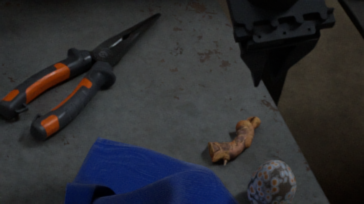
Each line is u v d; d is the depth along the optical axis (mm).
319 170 2074
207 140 998
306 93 2233
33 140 967
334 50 2351
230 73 1071
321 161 2093
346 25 2423
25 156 951
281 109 2186
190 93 1042
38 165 946
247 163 984
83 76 1038
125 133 990
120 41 1061
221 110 1030
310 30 752
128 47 1059
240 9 748
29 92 983
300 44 765
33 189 924
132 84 1039
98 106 1011
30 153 955
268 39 746
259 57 773
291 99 2213
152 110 1017
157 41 1091
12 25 1078
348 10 1086
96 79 1009
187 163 970
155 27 1107
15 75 1026
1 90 1008
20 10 1097
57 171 944
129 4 1129
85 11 1111
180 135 998
